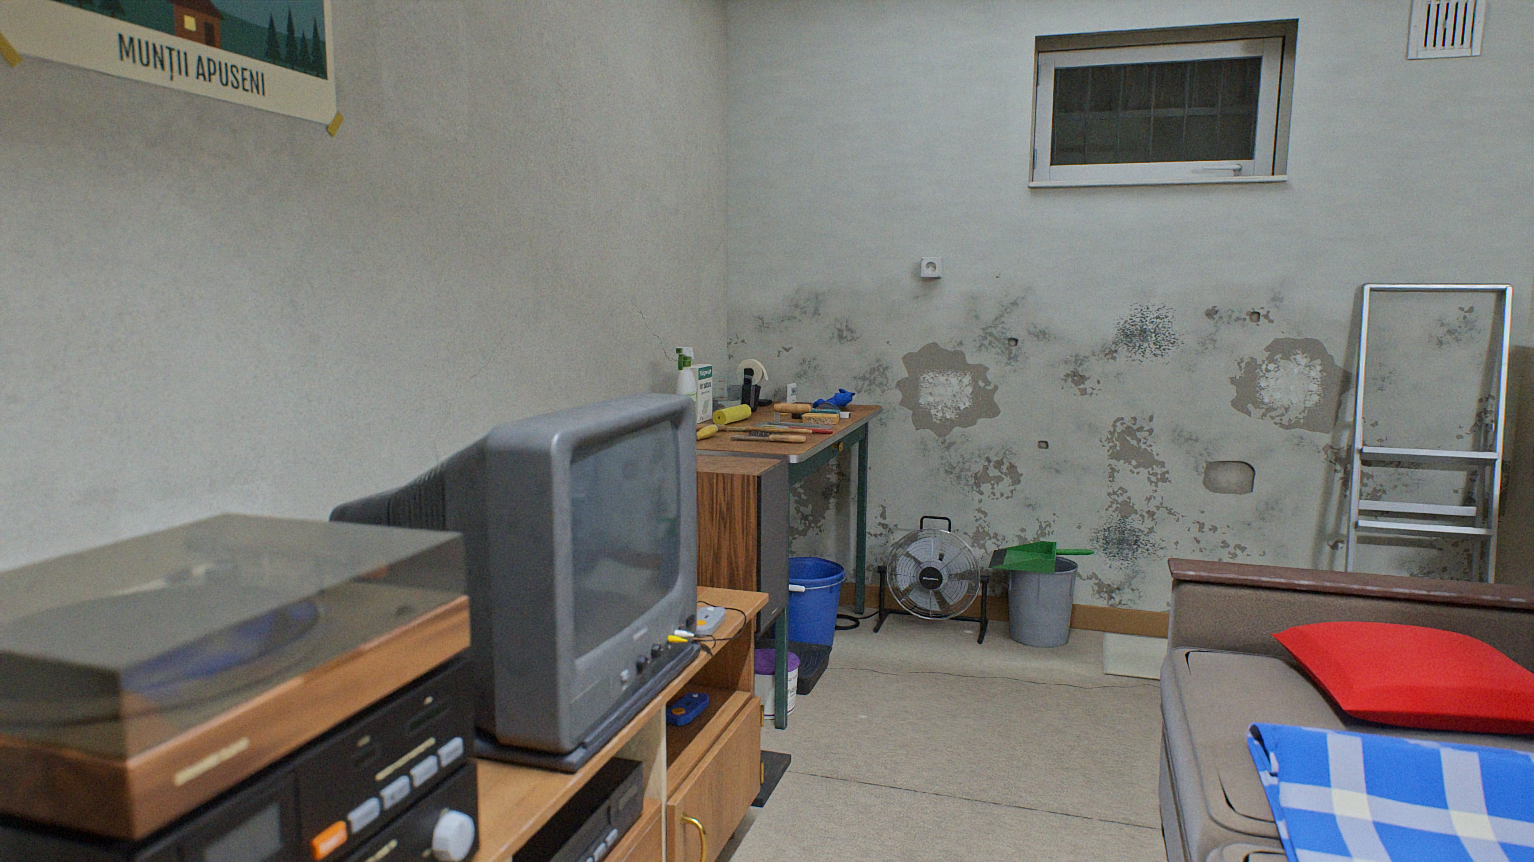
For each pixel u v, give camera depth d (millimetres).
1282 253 3215
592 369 2780
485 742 1394
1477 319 3079
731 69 3675
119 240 1399
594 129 2720
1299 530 3315
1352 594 2152
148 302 1448
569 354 2651
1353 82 3089
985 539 3637
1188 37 3408
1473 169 3027
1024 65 3369
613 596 1472
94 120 1355
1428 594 2090
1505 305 3019
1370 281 3151
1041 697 2968
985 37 3394
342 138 1806
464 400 2207
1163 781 2198
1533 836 1388
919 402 3639
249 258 1619
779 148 3663
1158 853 2150
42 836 752
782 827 2244
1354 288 3167
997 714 2848
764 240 3729
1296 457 3287
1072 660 3266
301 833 879
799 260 3699
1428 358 3133
